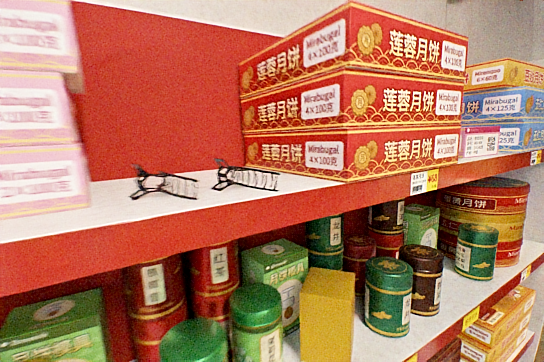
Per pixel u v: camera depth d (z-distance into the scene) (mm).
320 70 303
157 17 398
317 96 311
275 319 370
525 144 547
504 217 660
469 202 690
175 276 371
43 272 172
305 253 486
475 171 458
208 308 404
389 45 296
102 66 372
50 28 204
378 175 322
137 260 200
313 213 283
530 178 821
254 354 367
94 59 366
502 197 654
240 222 240
